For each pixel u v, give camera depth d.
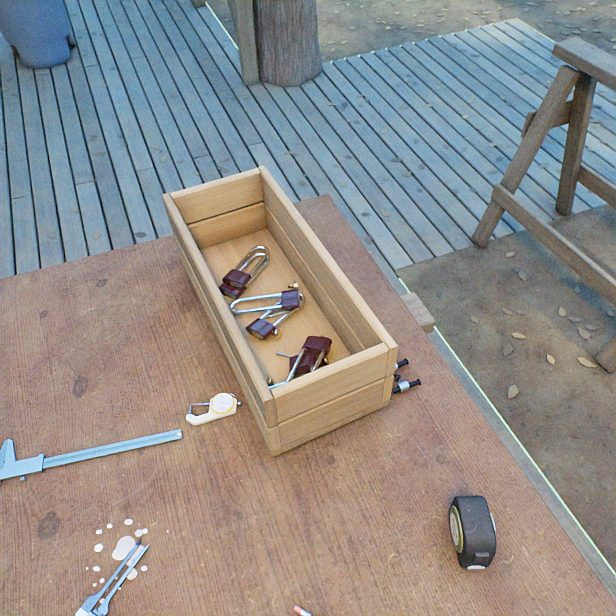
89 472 0.862
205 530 0.797
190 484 0.843
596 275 1.808
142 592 0.749
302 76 3.203
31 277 1.150
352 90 3.163
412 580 0.746
